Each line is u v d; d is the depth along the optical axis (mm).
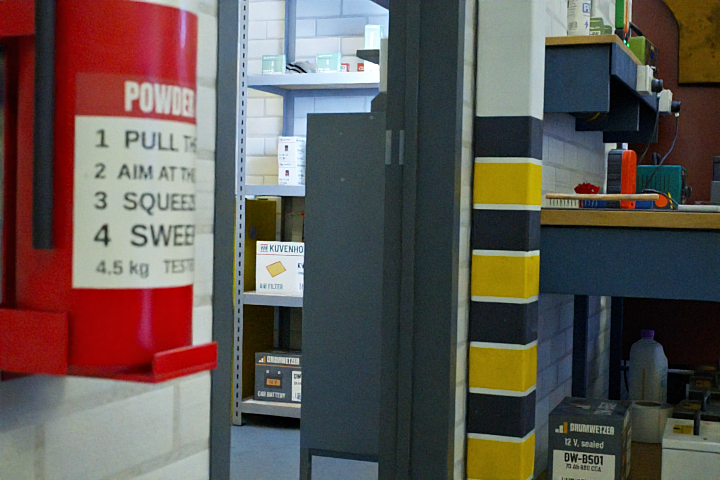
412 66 2220
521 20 2269
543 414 3149
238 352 4310
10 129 925
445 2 2204
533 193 2304
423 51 2223
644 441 3283
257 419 4465
